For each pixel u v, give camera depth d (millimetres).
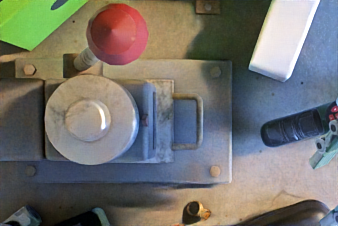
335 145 733
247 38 905
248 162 914
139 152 708
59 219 907
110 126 673
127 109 676
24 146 703
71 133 653
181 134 886
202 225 915
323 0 907
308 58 910
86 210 908
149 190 910
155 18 899
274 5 828
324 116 851
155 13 898
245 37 905
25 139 702
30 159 706
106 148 676
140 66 879
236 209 916
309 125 854
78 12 894
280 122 865
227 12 902
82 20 895
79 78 673
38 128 703
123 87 686
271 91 910
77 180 884
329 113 844
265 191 917
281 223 845
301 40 831
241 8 903
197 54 903
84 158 676
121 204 909
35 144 703
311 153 917
